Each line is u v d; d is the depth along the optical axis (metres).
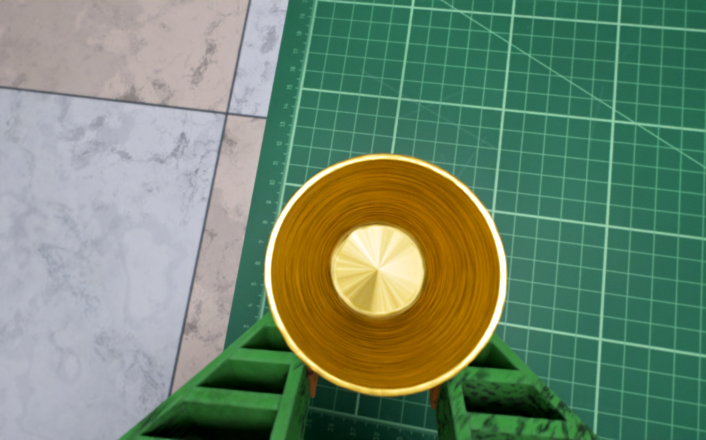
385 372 0.063
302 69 0.177
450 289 0.077
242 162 0.175
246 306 0.163
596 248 0.154
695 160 0.156
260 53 0.182
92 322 0.170
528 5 0.172
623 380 0.147
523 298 0.154
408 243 0.090
